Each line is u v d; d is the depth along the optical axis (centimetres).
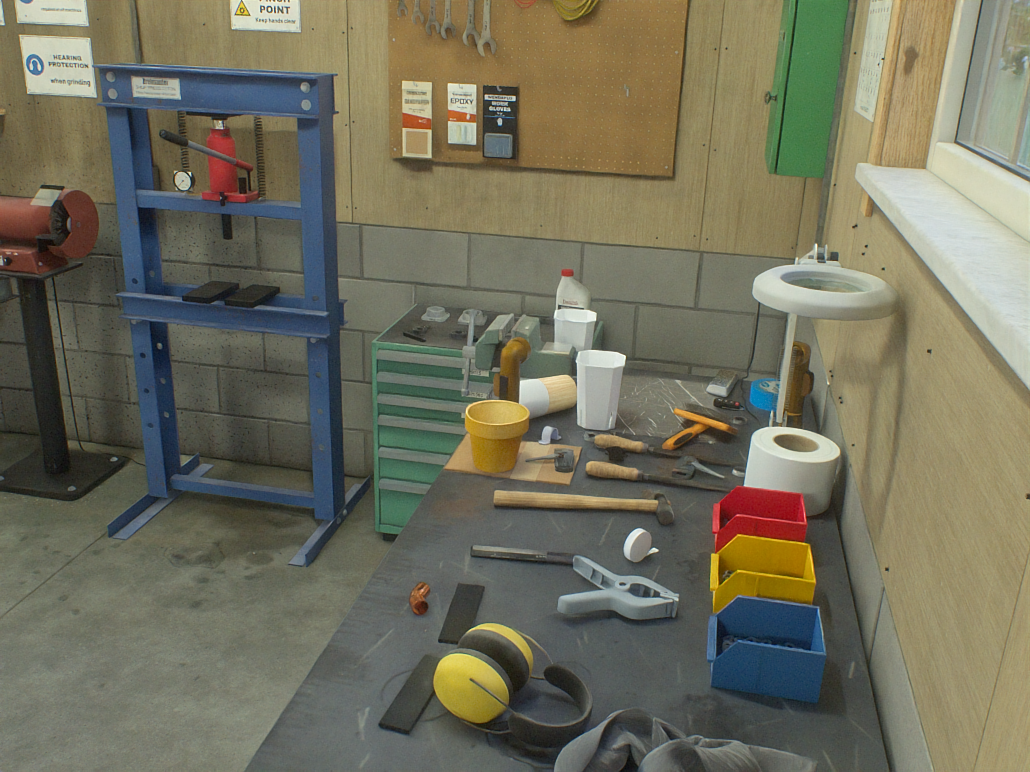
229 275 356.3
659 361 333.9
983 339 95.7
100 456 376.9
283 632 279.5
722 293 321.0
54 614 283.6
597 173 316.1
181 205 306.0
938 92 160.9
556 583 145.0
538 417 205.4
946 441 105.4
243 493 341.9
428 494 170.5
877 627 130.4
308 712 116.3
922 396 118.7
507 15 302.6
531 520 163.0
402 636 131.2
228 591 298.2
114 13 331.3
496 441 174.6
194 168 344.7
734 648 121.0
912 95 161.8
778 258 313.8
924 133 163.4
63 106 346.9
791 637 130.3
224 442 381.9
